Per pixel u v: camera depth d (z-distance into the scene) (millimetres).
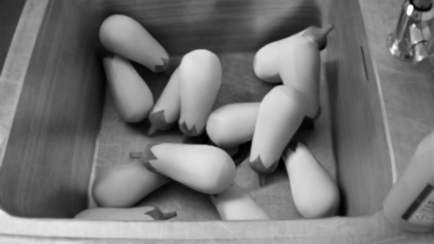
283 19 874
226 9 856
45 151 677
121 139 882
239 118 799
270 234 481
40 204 650
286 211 783
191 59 778
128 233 494
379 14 622
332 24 817
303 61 759
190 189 819
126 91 845
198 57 777
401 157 511
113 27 824
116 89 853
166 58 903
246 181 818
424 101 546
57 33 732
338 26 789
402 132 527
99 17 866
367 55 608
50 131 697
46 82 690
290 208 785
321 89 901
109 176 762
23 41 654
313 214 718
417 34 518
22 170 606
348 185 728
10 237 499
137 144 874
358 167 665
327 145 839
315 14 855
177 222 497
